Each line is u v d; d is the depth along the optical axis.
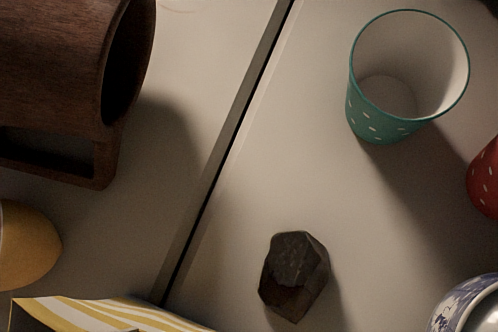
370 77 0.438
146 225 0.423
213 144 0.435
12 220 0.371
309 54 0.448
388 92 0.435
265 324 0.405
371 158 0.429
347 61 0.446
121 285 0.414
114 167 0.417
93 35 0.327
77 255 0.420
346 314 0.405
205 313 0.408
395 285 0.408
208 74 0.447
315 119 0.437
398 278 0.409
